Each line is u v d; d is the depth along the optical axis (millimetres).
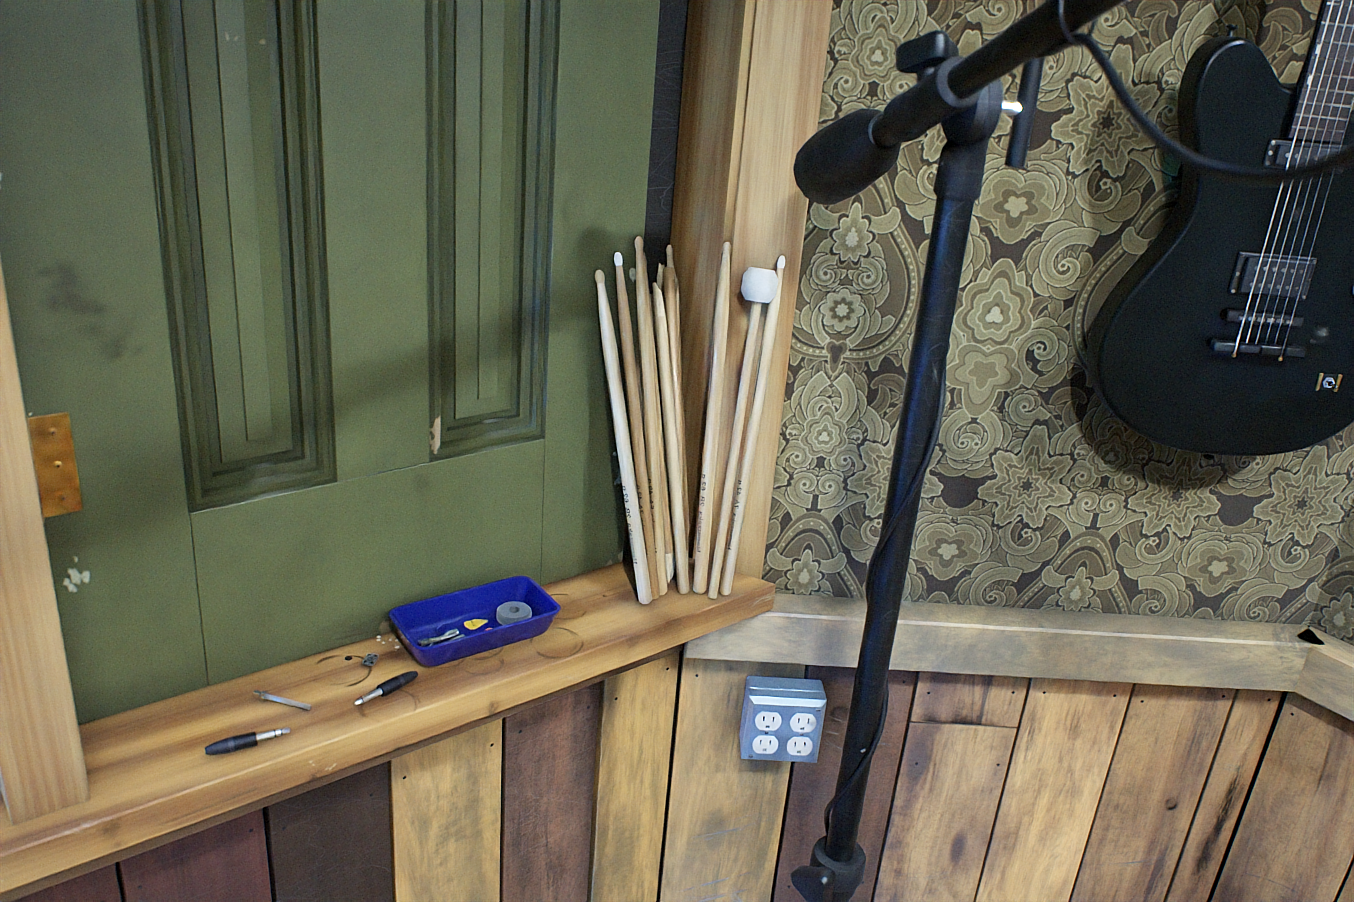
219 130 898
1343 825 1464
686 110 1238
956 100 785
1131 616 1442
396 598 1170
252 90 904
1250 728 1519
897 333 1288
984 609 1429
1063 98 1185
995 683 1481
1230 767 1545
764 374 1259
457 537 1192
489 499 1201
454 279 1095
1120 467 1361
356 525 1107
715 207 1231
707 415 1268
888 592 1000
